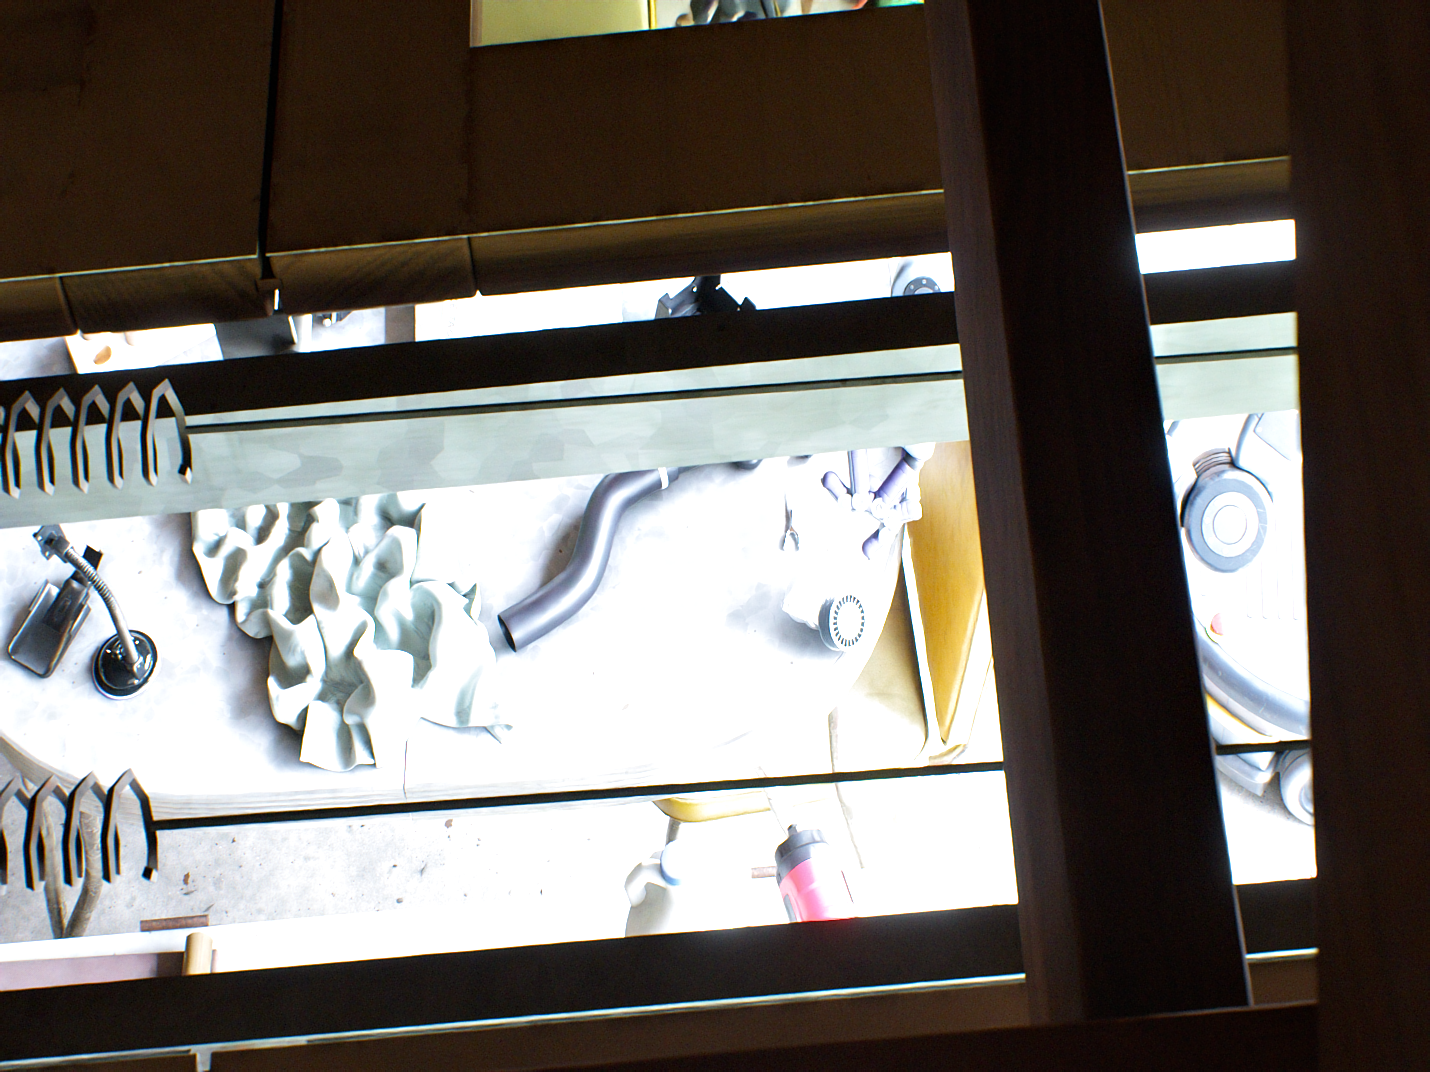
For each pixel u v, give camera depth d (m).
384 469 1.068
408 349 1.047
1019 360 0.642
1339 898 0.288
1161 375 1.048
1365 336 0.258
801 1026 0.850
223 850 3.790
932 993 0.853
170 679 3.023
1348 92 0.259
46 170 1.067
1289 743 0.900
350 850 3.774
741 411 1.052
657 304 3.164
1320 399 0.282
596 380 1.034
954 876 3.682
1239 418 2.902
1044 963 0.645
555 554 3.073
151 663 3.028
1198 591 3.580
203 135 1.071
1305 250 0.285
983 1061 0.526
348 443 1.055
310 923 3.202
